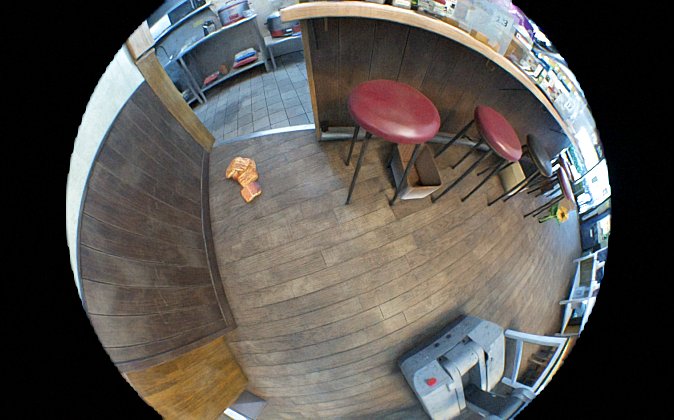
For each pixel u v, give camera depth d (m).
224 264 0.859
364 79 0.656
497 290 0.770
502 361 0.304
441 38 0.357
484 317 0.718
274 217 0.950
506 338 0.609
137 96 0.237
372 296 0.817
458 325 0.628
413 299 0.804
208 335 0.489
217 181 1.032
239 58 1.178
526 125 0.661
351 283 0.841
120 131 0.195
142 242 0.342
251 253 0.885
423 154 0.940
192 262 0.640
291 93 1.310
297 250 0.894
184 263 0.576
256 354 0.688
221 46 1.076
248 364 0.655
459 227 0.924
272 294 0.817
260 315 0.775
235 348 0.688
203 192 0.933
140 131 0.341
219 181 1.031
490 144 0.463
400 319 0.770
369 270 0.861
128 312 0.140
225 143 1.137
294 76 1.425
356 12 0.178
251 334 0.732
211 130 1.209
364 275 0.853
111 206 0.188
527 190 1.024
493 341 0.374
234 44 1.159
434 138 0.869
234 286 0.821
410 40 0.414
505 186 0.990
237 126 1.196
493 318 0.703
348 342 0.735
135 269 0.262
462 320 0.645
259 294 0.814
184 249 0.612
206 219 0.895
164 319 0.301
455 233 0.913
